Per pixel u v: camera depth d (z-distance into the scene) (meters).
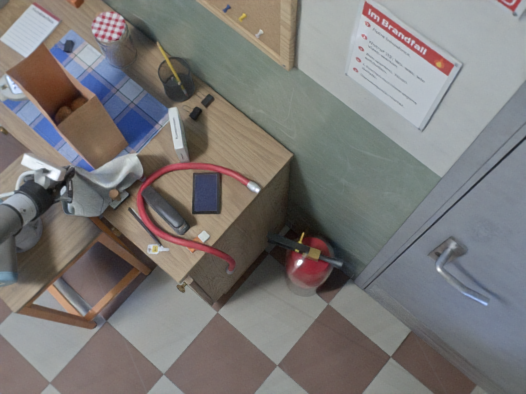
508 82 0.741
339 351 2.266
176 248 1.513
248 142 1.584
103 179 1.475
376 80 0.956
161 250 1.510
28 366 2.271
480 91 0.795
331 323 2.294
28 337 2.299
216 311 2.315
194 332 2.294
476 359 1.922
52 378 2.258
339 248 2.072
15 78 1.353
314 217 1.974
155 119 1.604
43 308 1.793
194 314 2.311
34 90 1.433
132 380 2.251
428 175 1.111
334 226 1.884
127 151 1.582
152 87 1.630
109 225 2.409
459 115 0.877
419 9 0.750
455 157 0.985
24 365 2.272
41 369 2.267
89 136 1.406
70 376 2.259
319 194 1.719
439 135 0.965
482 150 0.896
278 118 1.449
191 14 1.312
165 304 2.323
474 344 1.796
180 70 1.642
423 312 1.925
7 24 1.688
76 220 1.681
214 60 1.444
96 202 1.498
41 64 1.382
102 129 1.426
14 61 1.657
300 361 2.259
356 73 0.984
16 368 2.270
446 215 1.182
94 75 1.641
